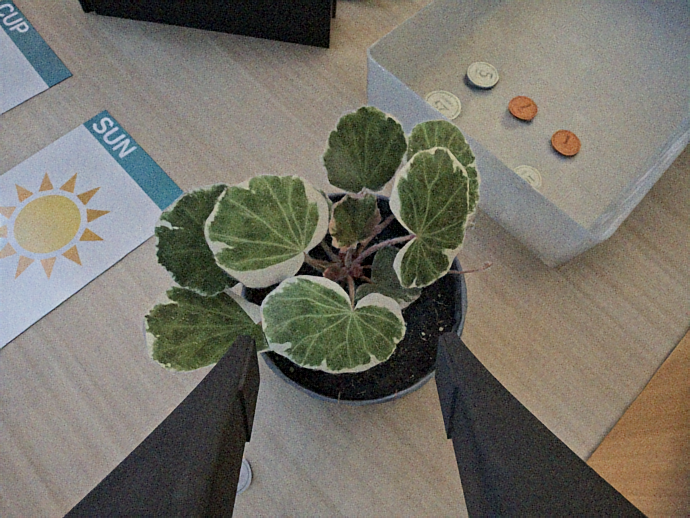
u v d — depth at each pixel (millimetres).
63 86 320
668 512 344
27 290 266
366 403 187
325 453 245
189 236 174
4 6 343
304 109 324
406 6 366
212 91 325
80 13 345
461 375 126
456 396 125
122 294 269
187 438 108
